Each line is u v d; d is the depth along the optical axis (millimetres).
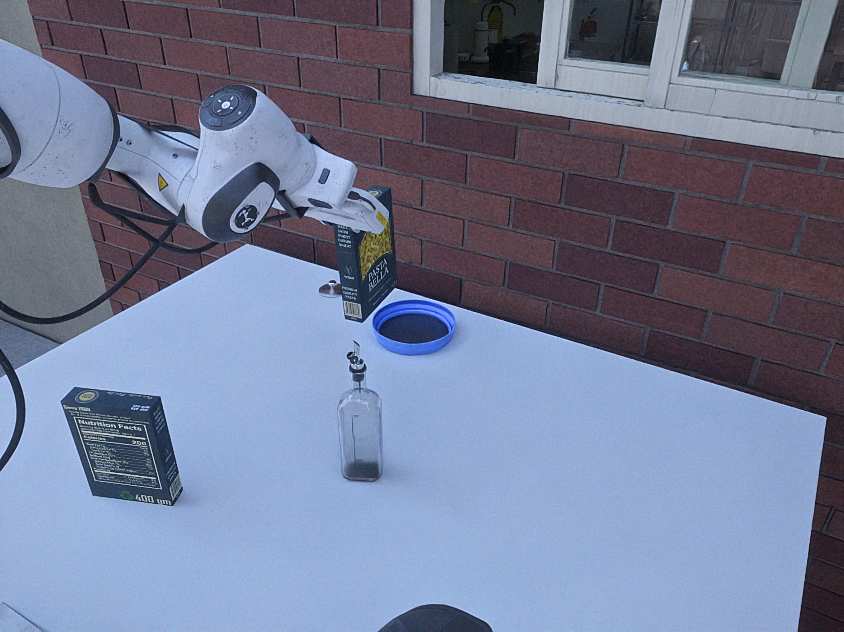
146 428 1001
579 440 1219
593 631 909
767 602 948
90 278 2435
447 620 619
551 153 1374
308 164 887
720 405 1304
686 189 1281
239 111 781
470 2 3609
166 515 1068
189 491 1110
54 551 1011
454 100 1450
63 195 2281
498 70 3131
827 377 1318
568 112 1335
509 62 3113
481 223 1538
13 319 2866
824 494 1427
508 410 1287
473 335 1499
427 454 1186
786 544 1032
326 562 997
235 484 1124
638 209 1342
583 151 1341
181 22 1686
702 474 1152
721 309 1352
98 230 2261
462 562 998
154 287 2254
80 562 995
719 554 1015
